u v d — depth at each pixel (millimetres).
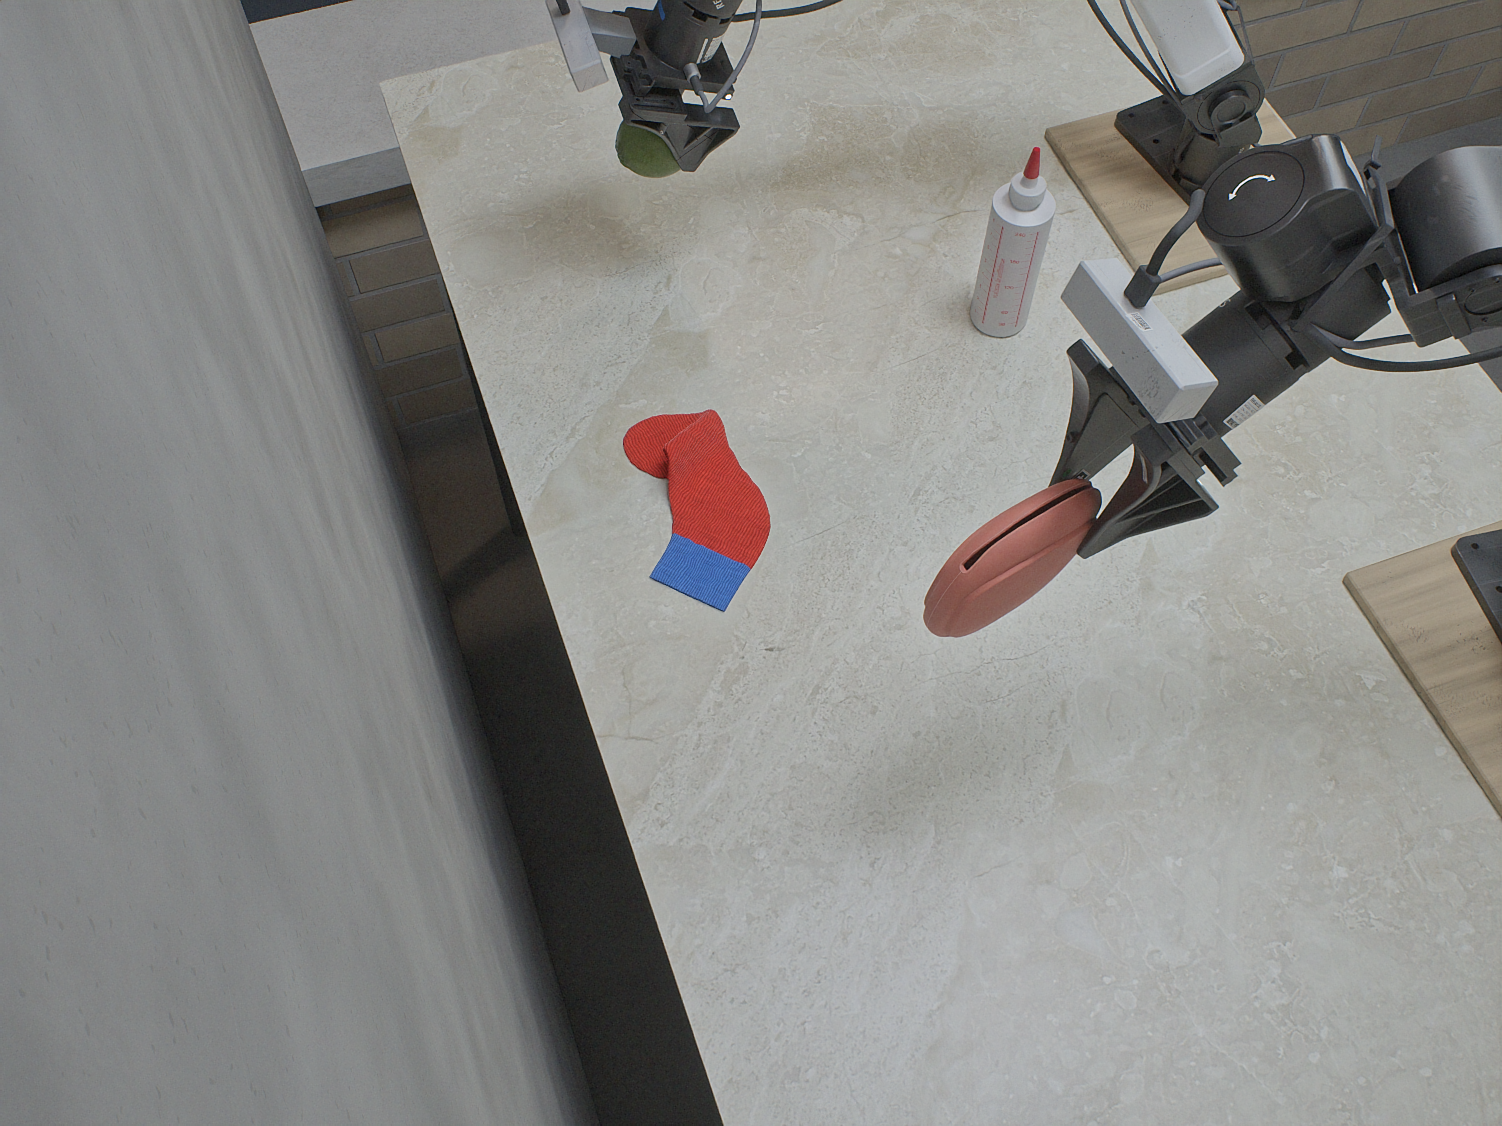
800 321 1241
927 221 1304
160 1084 206
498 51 1792
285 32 1811
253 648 390
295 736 412
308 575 558
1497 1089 907
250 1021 266
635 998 1732
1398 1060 917
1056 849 991
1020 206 1115
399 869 554
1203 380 652
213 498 401
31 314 268
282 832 350
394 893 518
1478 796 1011
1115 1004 935
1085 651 1072
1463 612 1076
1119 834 996
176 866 249
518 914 1312
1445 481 1153
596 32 1050
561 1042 1362
